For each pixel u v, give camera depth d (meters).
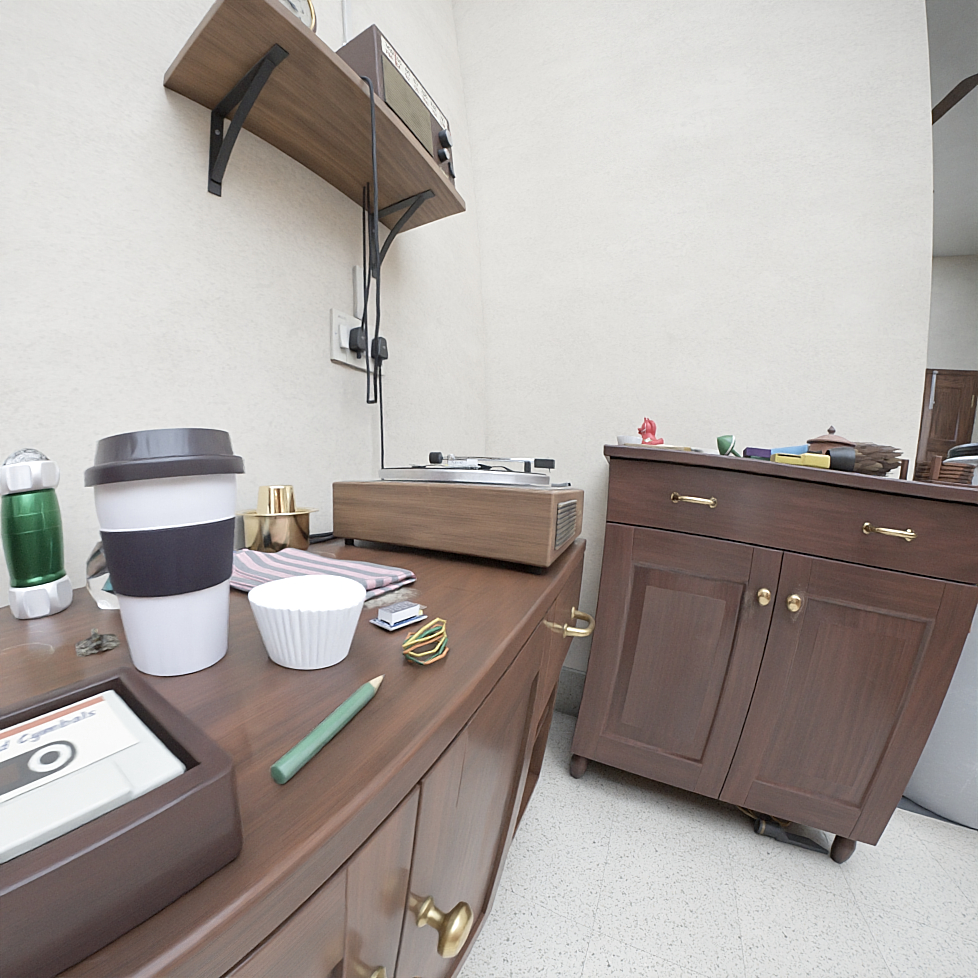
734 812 0.682
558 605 0.442
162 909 0.087
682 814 0.740
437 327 0.979
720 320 0.705
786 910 0.414
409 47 0.725
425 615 0.291
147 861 0.082
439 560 0.495
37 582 0.306
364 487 0.556
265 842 0.112
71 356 0.373
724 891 0.515
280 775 0.136
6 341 0.315
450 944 0.191
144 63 0.321
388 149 0.509
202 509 0.197
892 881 0.336
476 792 0.289
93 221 0.349
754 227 0.559
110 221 0.364
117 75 0.304
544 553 0.398
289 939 0.111
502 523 0.427
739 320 0.665
